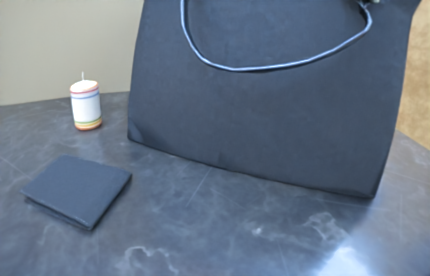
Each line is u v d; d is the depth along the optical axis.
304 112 0.269
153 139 0.347
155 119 0.333
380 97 0.239
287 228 0.242
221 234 0.230
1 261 0.160
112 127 0.401
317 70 0.250
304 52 0.247
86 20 0.458
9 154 0.293
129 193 0.267
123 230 0.219
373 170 0.271
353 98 0.249
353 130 0.261
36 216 0.208
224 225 0.241
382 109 0.243
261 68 0.228
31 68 0.452
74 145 0.339
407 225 0.243
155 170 0.310
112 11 0.471
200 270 0.192
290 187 0.303
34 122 0.391
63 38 0.455
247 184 0.302
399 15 0.201
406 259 0.199
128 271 0.180
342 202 0.284
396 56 0.218
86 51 0.491
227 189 0.291
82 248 0.190
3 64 0.421
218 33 0.268
